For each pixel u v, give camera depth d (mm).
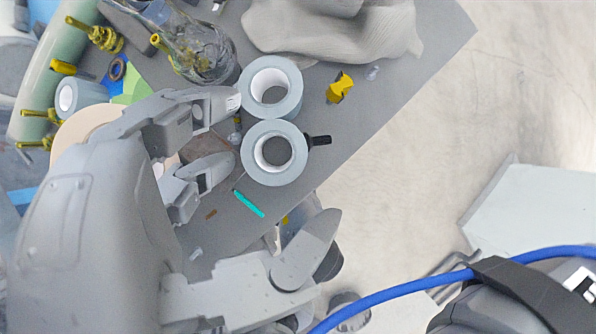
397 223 1055
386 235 1067
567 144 945
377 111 199
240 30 187
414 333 1208
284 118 169
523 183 765
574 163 967
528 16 802
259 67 148
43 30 226
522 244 596
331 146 206
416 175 1011
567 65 839
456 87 926
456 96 935
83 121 109
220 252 227
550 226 522
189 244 226
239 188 214
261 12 166
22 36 175
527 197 700
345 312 64
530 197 684
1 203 421
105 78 192
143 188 53
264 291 60
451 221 1052
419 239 1071
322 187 1028
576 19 761
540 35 819
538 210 610
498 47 864
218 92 111
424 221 1053
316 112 201
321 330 61
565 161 968
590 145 934
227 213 219
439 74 919
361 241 1073
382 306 1123
